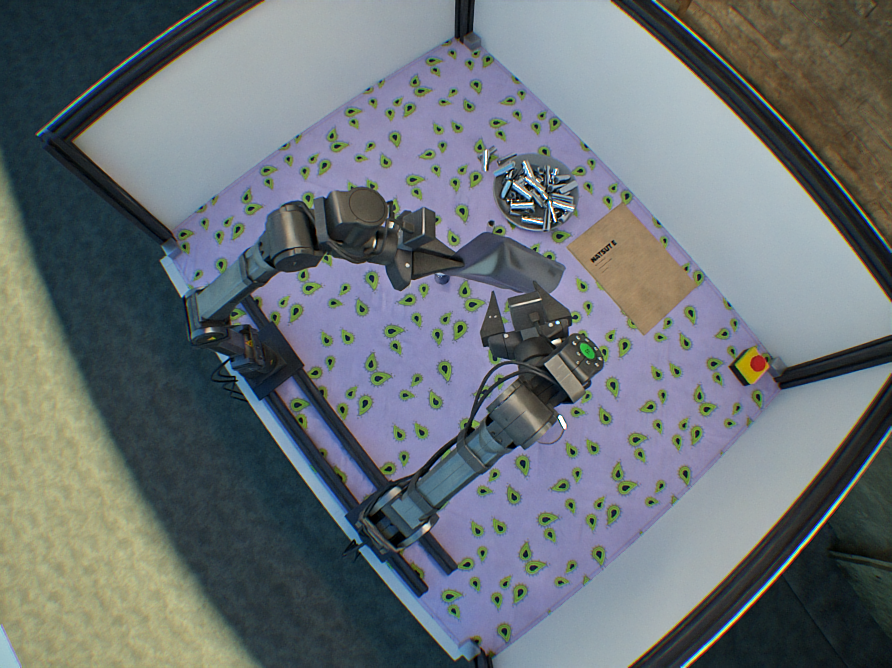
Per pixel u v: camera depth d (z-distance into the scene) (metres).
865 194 0.956
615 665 0.753
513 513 1.212
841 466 0.687
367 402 1.267
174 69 0.944
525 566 1.183
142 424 2.052
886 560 1.612
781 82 0.977
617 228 1.370
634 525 1.205
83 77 2.473
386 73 1.459
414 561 1.184
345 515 1.172
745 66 1.037
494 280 0.883
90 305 2.167
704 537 0.941
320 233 0.650
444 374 1.284
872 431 0.699
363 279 1.335
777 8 0.862
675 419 1.263
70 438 2.027
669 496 1.221
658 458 1.242
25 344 2.119
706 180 1.112
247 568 1.932
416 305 1.321
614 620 0.906
